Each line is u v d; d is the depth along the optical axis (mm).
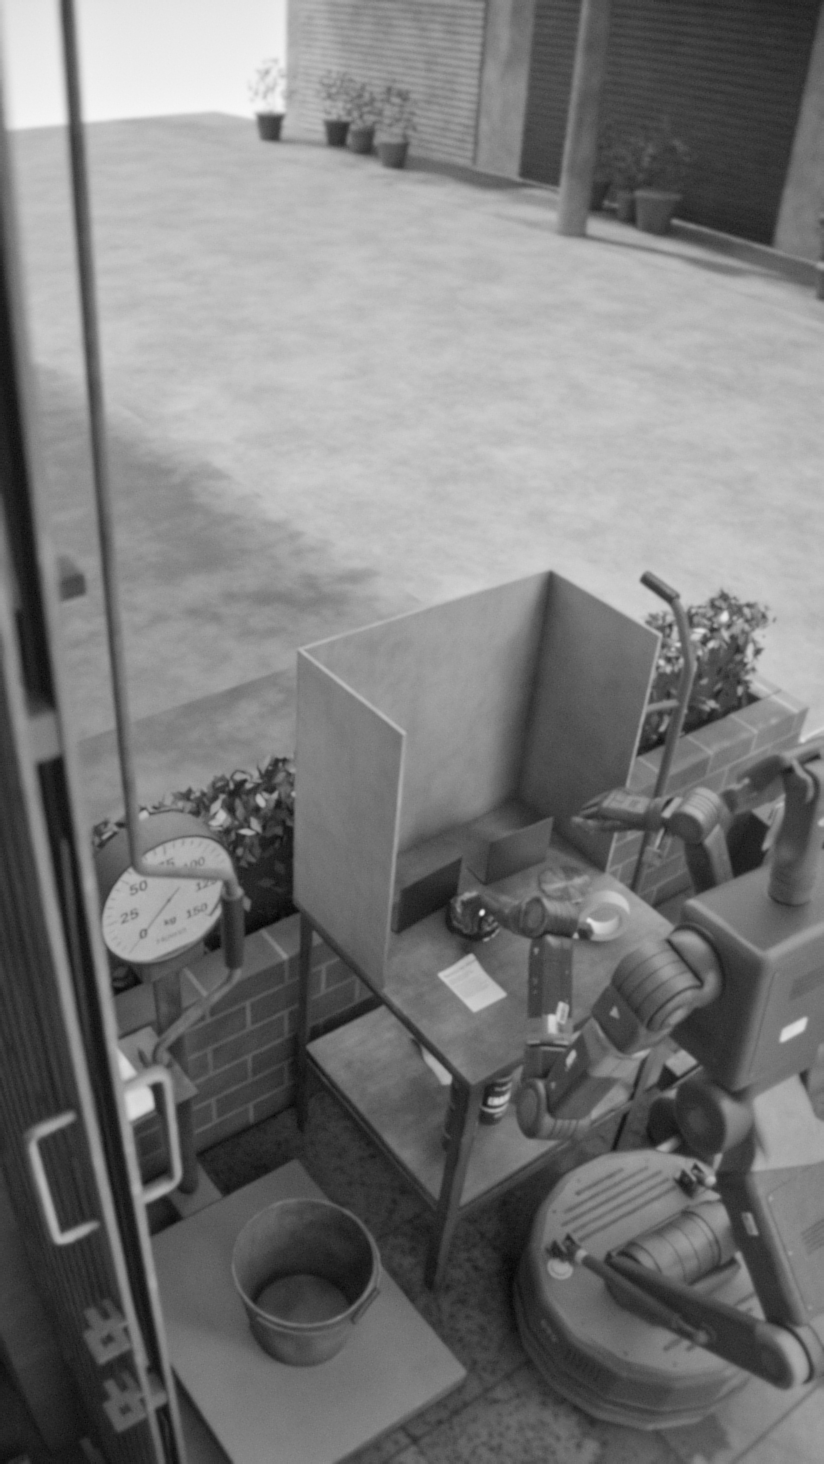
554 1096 1711
